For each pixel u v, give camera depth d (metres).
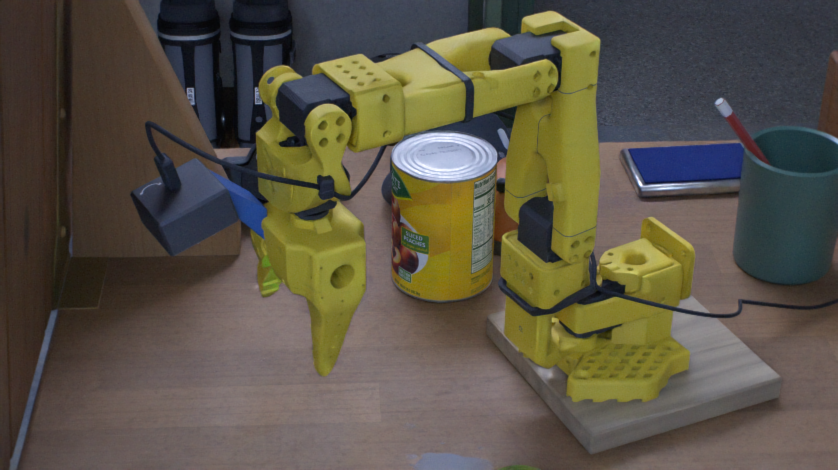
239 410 0.999
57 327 1.076
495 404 1.008
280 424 0.987
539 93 0.854
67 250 1.142
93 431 0.978
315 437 0.976
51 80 1.004
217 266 1.147
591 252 0.922
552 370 1.010
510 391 1.021
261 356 1.050
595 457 0.963
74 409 0.997
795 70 3.685
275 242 0.830
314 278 0.817
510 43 0.866
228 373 1.033
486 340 1.070
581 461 0.960
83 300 1.104
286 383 1.025
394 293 1.119
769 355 1.060
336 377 1.031
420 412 1.000
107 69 1.074
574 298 0.940
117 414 0.994
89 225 1.140
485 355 1.055
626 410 0.975
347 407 1.003
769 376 1.008
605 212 1.224
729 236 1.195
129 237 1.147
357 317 1.092
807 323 1.094
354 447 0.968
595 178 0.893
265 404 1.005
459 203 1.067
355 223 0.837
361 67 0.819
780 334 1.082
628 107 3.502
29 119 0.921
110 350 1.054
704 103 3.525
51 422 0.986
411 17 3.255
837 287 1.135
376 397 1.013
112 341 1.063
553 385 0.996
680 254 0.996
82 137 1.101
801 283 1.133
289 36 2.979
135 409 0.998
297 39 3.266
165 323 1.082
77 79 1.077
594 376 0.983
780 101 3.540
